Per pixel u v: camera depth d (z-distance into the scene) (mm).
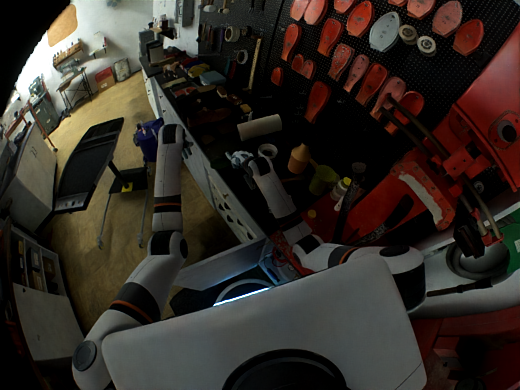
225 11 589
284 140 938
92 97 1591
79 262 860
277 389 62
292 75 699
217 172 764
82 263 875
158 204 357
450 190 305
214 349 93
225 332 100
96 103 1575
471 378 356
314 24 453
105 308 842
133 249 1157
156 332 86
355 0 298
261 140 907
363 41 409
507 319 365
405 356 122
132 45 1584
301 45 562
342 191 784
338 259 356
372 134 624
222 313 109
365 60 452
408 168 322
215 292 1256
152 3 1030
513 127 111
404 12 249
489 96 122
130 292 190
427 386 553
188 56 1236
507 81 85
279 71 708
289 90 769
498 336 412
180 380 74
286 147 924
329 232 735
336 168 870
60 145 1058
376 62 436
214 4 605
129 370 61
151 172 1466
